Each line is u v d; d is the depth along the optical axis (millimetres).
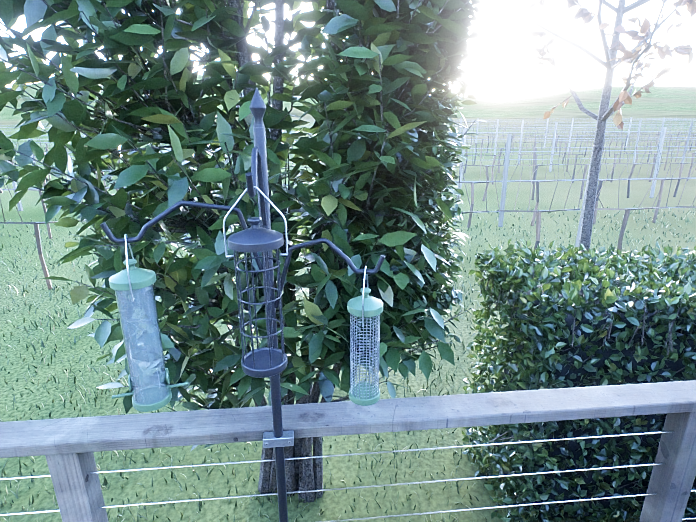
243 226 878
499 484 2150
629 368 1832
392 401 1167
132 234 1357
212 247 1495
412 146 1561
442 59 1521
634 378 1926
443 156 1651
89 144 1211
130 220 1494
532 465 1911
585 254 2288
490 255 2200
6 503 2265
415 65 1500
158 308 1578
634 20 1994
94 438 1037
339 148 1782
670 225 7593
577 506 2015
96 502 1137
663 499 1292
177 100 1461
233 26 1400
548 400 1170
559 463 2009
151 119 1237
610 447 1934
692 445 1225
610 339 1828
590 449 2026
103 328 1408
